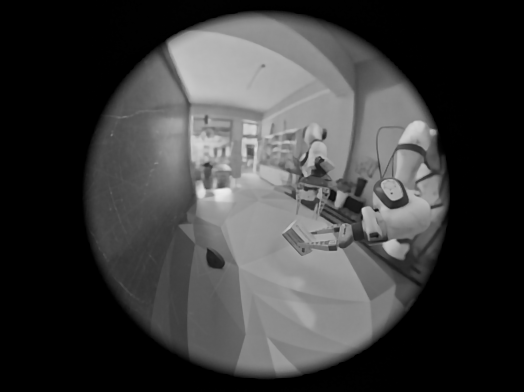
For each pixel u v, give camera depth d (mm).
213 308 185
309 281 295
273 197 1040
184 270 273
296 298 239
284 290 268
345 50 579
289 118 3061
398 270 217
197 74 1450
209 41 616
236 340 115
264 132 4892
